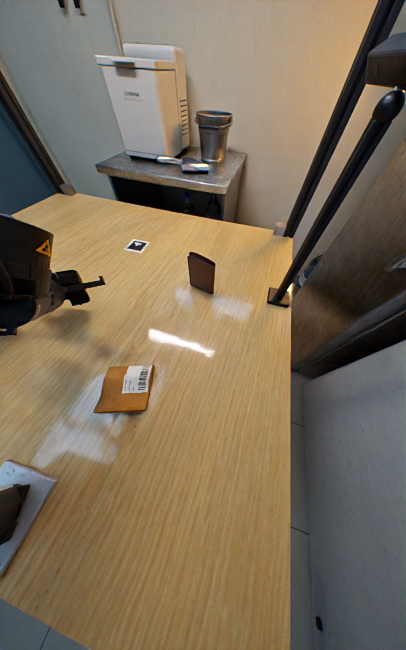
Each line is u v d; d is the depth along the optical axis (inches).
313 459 31.02
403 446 18.06
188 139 37.53
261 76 30.98
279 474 10.95
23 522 9.26
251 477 10.81
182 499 10.17
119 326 16.68
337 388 29.34
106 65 25.39
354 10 24.75
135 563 8.86
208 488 10.46
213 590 8.50
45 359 14.59
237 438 11.90
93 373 14.06
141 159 34.00
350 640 18.51
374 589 17.59
